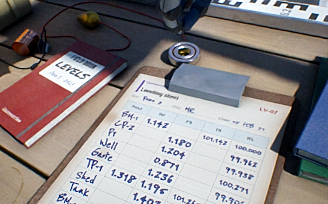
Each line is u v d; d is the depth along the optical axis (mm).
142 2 619
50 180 344
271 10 491
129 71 471
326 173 293
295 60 436
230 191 302
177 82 413
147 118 388
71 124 407
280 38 477
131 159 346
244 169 317
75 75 458
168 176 324
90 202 315
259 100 383
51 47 554
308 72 415
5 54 558
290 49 454
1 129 419
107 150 360
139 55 498
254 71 431
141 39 531
